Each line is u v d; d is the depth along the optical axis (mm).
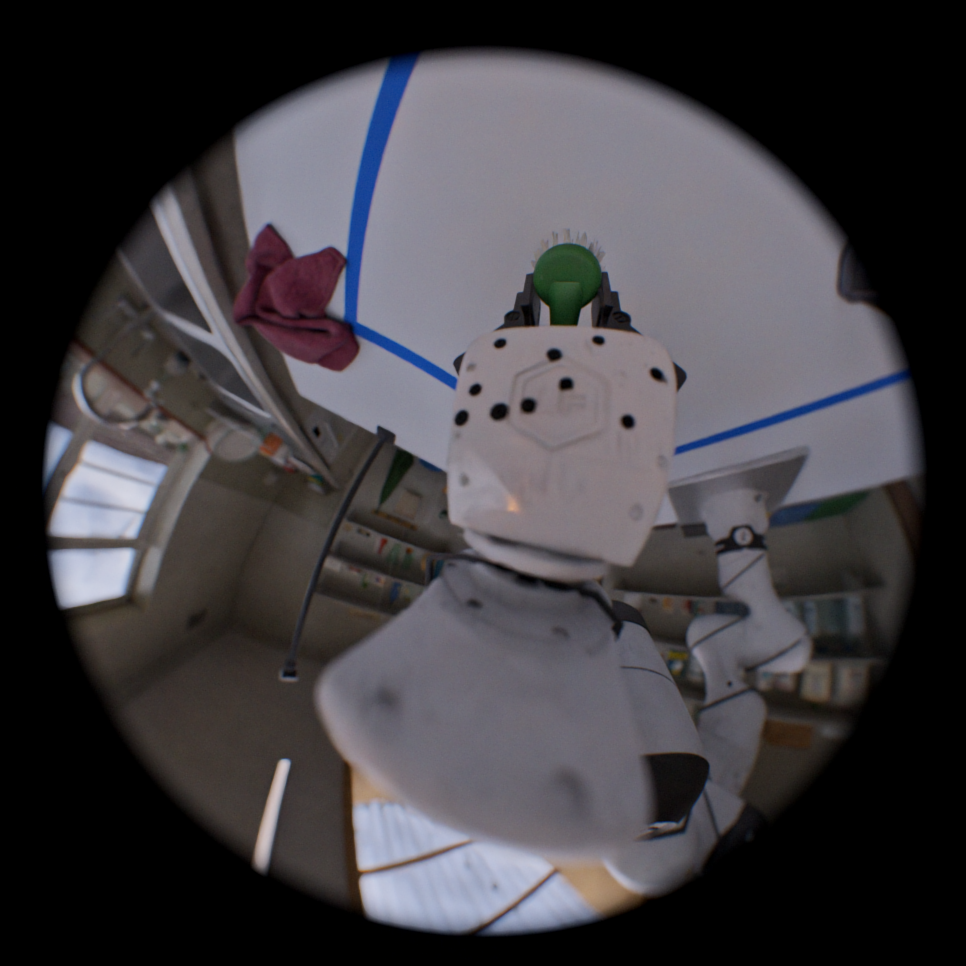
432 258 120
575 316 85
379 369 282
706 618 219
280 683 562
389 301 169
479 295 155
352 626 1294
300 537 1234
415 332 210
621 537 54
